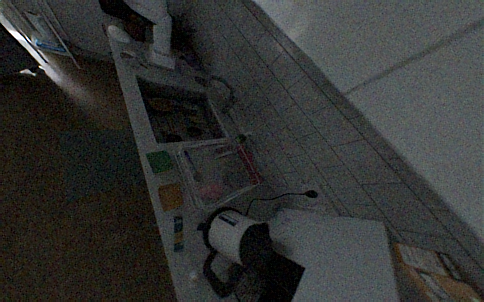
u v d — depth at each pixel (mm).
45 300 576
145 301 725
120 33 608
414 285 261
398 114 132
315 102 446
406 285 241
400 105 130
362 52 142
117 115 1168
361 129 368
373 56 136
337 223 419
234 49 699
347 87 159
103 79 1273
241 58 674
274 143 631
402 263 270
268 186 705
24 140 785
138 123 481
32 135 814
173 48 904
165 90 746
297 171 566
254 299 366
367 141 364
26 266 592
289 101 520
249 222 343
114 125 1111
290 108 523
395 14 120
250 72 647
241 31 632
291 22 191
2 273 556
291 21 191
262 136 684
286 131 563
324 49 168
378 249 291
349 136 394
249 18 578
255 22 559
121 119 1170
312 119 467
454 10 99
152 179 411
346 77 157
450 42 103
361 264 270
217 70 874
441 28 105
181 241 369
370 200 389
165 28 571
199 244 391
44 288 589
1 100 818
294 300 244
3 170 690
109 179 907
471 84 101
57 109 951
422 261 261
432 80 113
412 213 329
